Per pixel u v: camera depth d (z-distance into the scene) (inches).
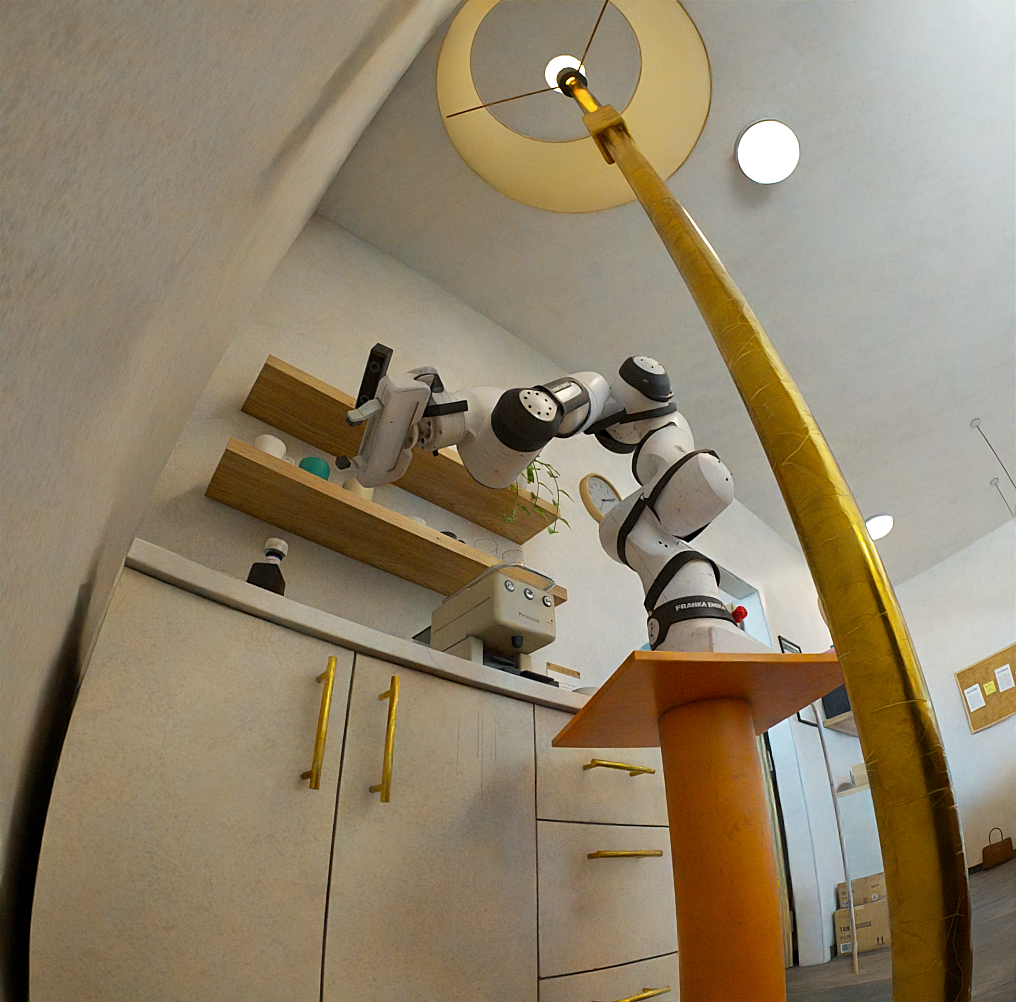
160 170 8.06
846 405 114.64
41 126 3.61
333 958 19.78
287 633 27.24
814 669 22.72
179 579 24.15
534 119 72.41
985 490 136.13
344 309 75.53
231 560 47.09
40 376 7.54
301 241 77.26
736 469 133.34
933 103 58.19
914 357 101.74
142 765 19.48
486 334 98.04
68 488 12.95
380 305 81.67
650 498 33.66
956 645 152.54
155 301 13.56
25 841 20.14
